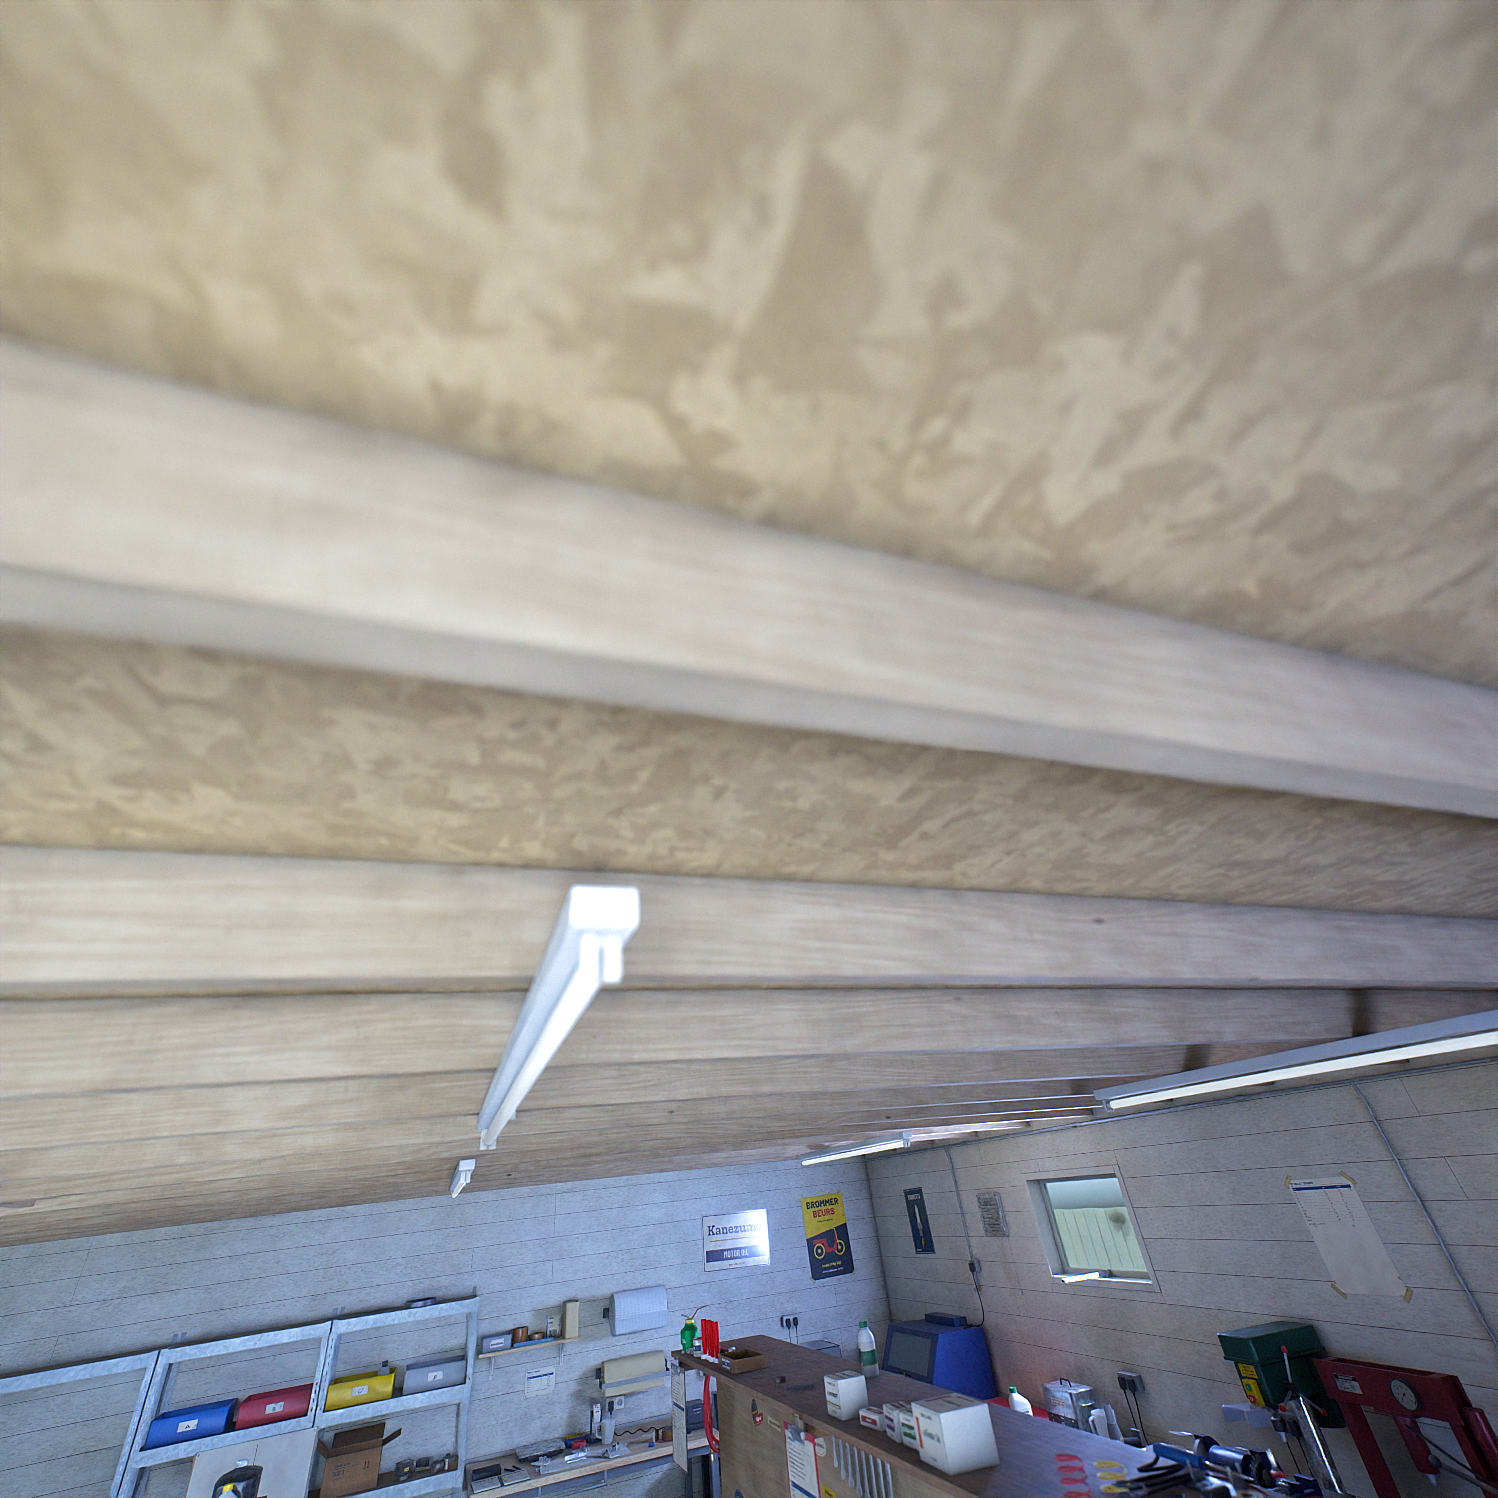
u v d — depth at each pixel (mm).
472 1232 5540
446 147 309
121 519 324
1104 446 467
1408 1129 3065
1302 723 598
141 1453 4219
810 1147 4974
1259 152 340
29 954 715
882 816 905
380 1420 4866
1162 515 522
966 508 498
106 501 327
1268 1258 3512
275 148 305
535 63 290
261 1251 5096
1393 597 630
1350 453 493
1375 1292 3120
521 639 366
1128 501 508
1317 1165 3356
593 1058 1402
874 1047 1618
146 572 315
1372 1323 3122
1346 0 300
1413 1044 3075
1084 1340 4415
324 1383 4838
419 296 355
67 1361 4562
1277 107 327
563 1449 4869
